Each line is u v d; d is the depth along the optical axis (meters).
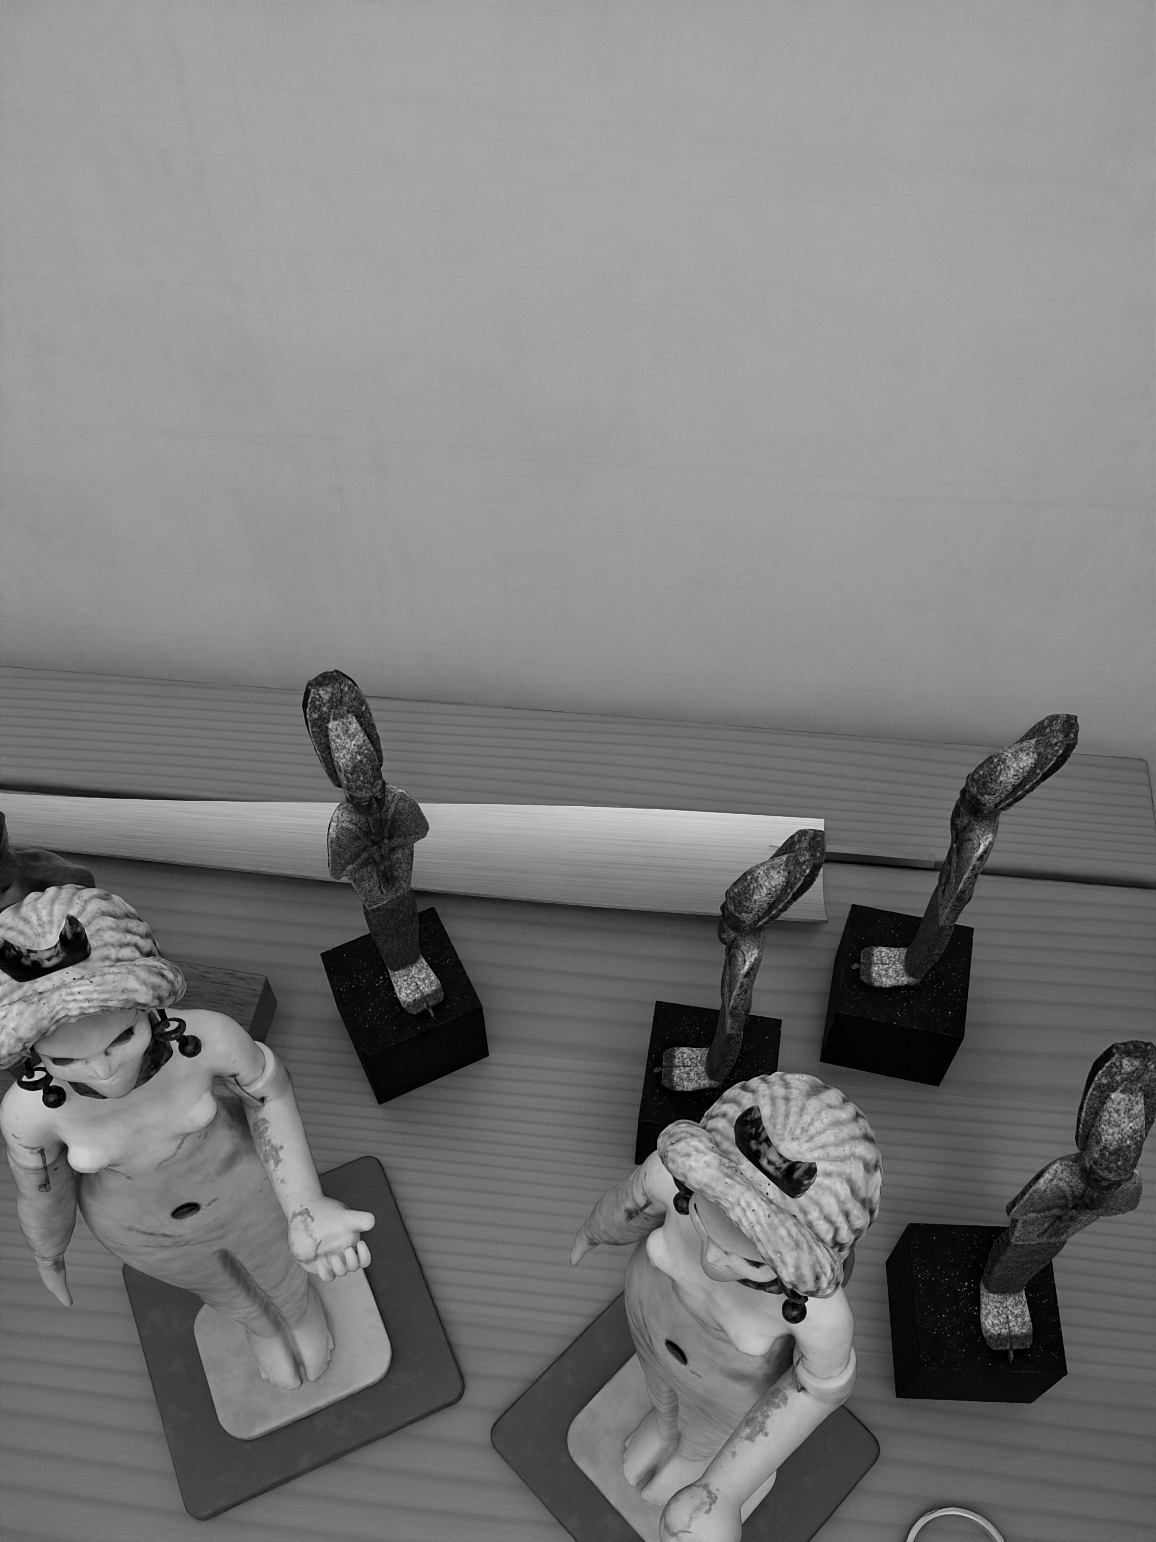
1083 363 0.437
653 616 0.553
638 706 0.601
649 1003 0.504
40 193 0.426
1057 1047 0.494
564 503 0.508
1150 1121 0.316
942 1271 0.414
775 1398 0.272
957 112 0.377
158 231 0.432
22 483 0.528
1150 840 0.540
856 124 0.382
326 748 0.368
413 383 0.471
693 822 0.538
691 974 0.510
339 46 0.379
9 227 0.437
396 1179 0.470
